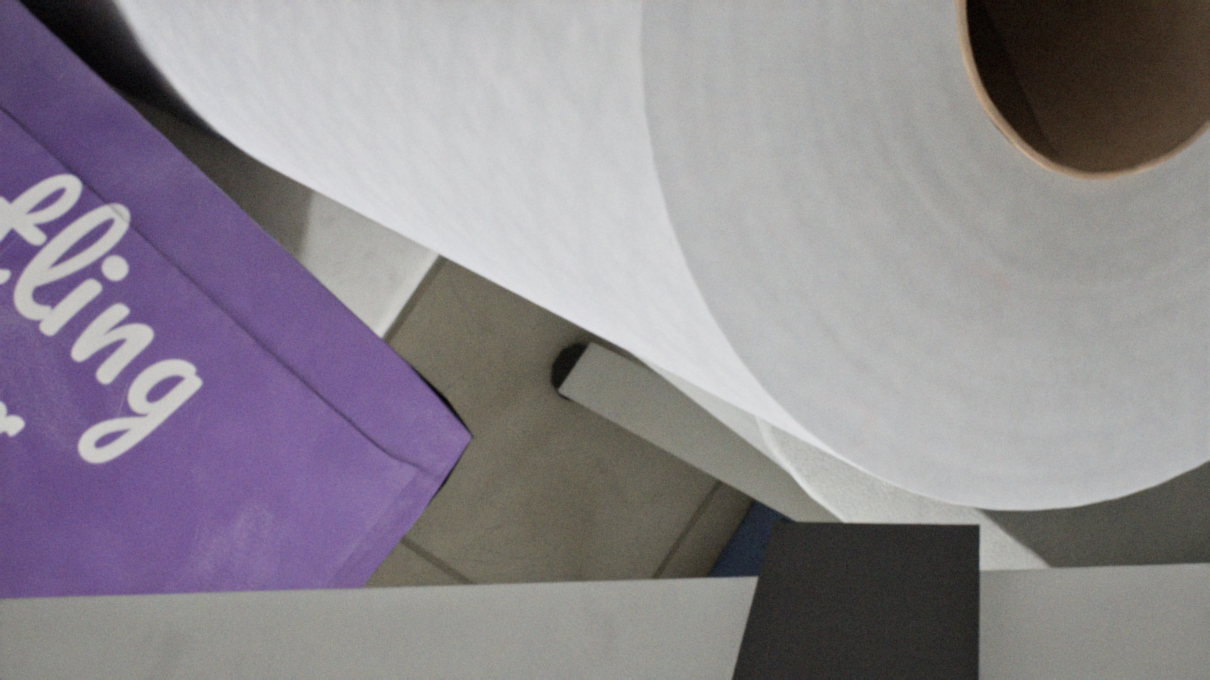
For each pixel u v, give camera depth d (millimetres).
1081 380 351
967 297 340
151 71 466
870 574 83
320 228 557
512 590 85
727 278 323
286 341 479
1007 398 346
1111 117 361
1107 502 1167
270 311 476
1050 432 351
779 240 325
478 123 351
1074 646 80
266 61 407
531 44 332
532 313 1652
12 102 446
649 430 1563
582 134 328
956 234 337
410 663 80
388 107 375
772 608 80
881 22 325
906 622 78
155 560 477
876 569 83
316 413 485
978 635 77
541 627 83
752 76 318
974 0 395
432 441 497
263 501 484
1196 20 361
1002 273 341
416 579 1658
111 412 467
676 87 314
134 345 466
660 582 86
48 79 448
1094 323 350
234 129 451
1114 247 349
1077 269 347
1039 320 346
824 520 1419
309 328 480
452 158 365
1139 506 1176
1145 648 80
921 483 343
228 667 80
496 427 1659
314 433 485
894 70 327
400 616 84
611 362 1624
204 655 81
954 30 330
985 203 338
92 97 453
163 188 462
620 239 332
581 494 1697
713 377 345
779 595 81
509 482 1672
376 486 493
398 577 1652
